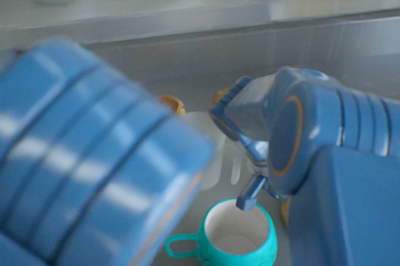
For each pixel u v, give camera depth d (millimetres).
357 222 397
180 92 1227
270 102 571
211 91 1227
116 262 231
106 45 1172
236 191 1070
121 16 610
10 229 242
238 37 1192
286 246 998
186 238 910
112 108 246
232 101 721
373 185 422
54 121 237
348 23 1205
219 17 629
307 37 1218
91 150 235
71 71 251
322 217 404
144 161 237
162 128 251
